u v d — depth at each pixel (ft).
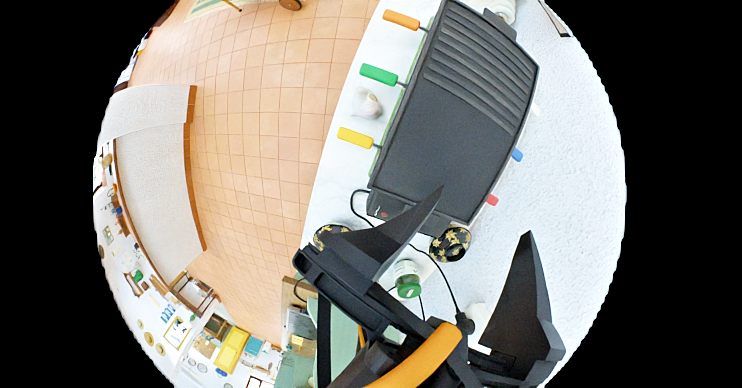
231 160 4.145
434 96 0.640
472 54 0.520
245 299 8.141
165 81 2.806
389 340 0.219
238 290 7.699
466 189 0.815
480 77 0.564
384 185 0.844
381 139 0.979
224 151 4.033
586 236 0.305
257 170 4.227
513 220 0.890
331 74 3.119
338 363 1.095
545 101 0.671
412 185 0.832
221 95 3.308
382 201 0.959
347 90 0.931
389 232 0.235
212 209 5.060
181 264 4.434
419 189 0.838
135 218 2.065
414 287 1.165
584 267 0.258
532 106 0.641
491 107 0.616
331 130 1.047
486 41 0.468
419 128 0.710
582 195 0.380
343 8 2.363
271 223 4.992
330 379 0.183
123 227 4.400
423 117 0.687
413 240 1.380
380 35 0.757
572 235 0.406
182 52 2.411
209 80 3.077
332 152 1.111
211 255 6.481
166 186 3.366
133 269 4.458
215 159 4.161
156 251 3.021
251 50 2.803
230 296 8.481
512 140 0.667
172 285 6.611
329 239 0.186
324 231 0.197
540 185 0.719
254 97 3.367
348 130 0.850
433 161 0.770
